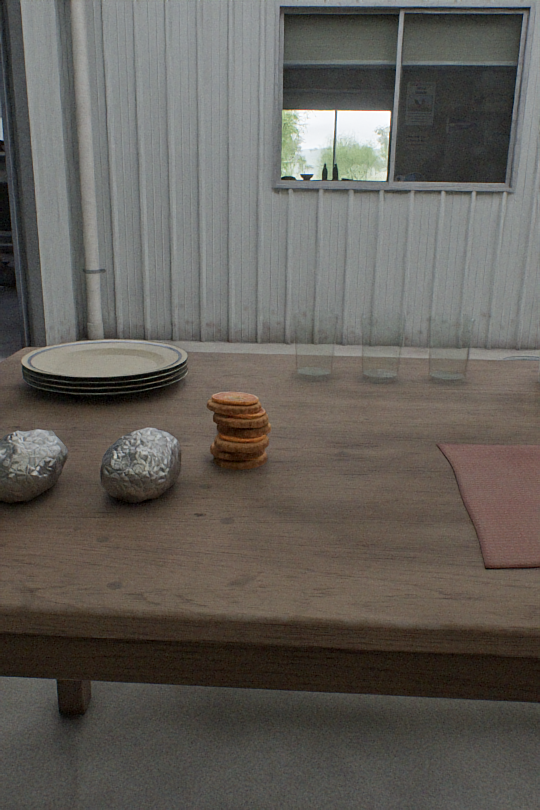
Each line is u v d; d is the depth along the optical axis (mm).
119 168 4672
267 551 640
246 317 4910
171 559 624
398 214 4660
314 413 1018
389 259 4745
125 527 680
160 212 4739
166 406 1039
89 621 553
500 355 4692
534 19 4292
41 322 4330
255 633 548
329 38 4488
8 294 6784
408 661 609
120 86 4526
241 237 4757
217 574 602
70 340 4807
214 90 4504
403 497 753
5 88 3961
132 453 707
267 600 566
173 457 741
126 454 709
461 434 942
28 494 712
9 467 697
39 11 4075
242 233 4747
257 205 4687
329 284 4814
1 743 1433
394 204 4644
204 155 4619
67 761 1392
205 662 620
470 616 549
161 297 4903
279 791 1331
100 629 554
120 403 1050
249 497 747
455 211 4635
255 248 4773
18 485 700
